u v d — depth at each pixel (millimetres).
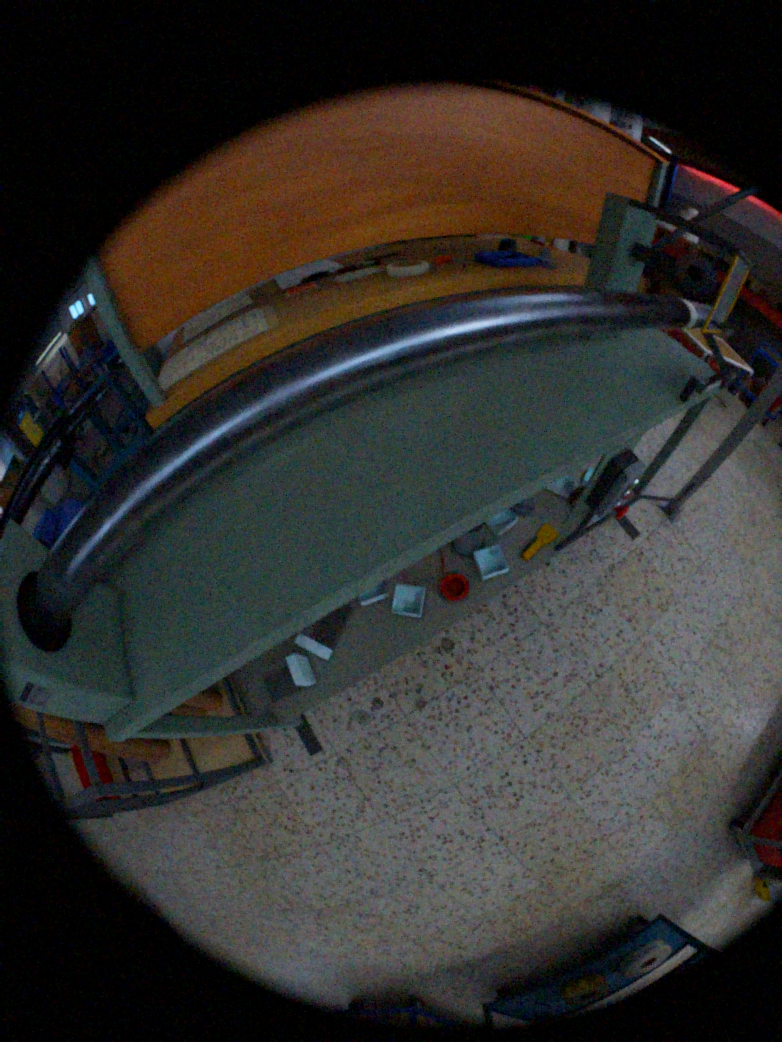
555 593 1191
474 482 413
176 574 342
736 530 1365
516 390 503
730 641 1099
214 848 623
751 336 1964
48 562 113
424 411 471
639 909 549
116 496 153
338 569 356
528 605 1169
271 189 182
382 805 842
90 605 232
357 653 881
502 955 488
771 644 1078
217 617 322
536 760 929
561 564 1243
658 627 1135
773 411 1836
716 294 1995
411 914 617
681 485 1466
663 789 841
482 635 1118
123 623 299
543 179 344
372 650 887
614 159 256
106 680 210
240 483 409
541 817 831
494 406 481
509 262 623
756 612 1157
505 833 806
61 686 119
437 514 391
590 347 605
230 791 782
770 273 1089
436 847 777
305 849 721
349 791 856
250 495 399
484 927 587
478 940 547
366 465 422
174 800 641
